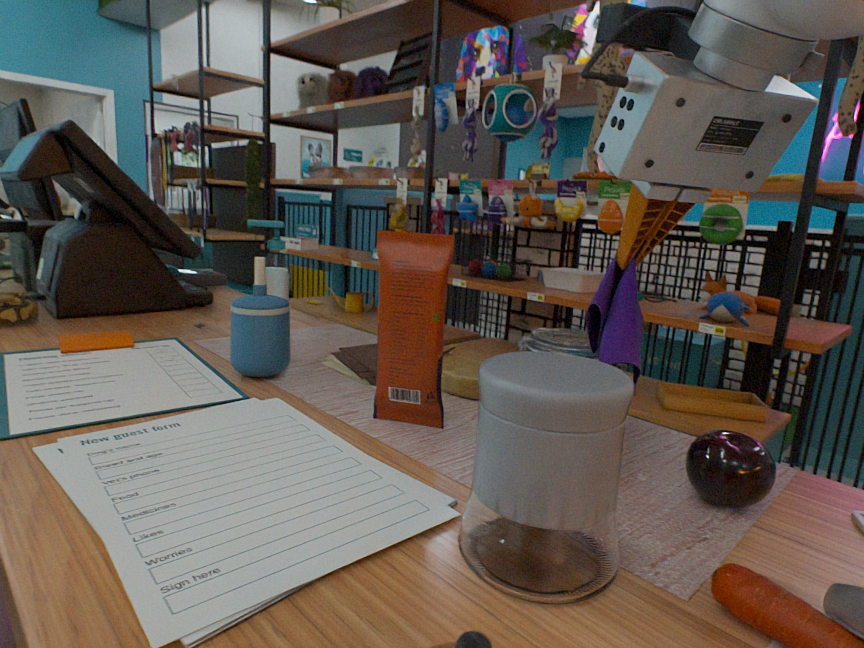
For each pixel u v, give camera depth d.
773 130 0.396
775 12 0.319
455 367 0.692
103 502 0.385
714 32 0.348
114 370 0.676
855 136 1.604
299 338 0.907
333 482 0.435
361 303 3.047
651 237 0.467
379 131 7.453
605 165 0.417
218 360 0.759
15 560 0.327
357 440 0.528
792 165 3.639
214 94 4.498
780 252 1.863
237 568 0.325
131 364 0.704
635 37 0.413
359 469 0.459
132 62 5.263
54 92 6.959
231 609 0.292
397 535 0.369
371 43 2.848
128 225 0.978
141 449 0.469
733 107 0.376
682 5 4.019
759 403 1.736
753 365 1.959
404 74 2.555
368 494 0.420
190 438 0.497
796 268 1.346
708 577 0.350
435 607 0.310
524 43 5.019
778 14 0.316
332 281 3.747
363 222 3.513
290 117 3.012
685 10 0.386
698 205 4.091
